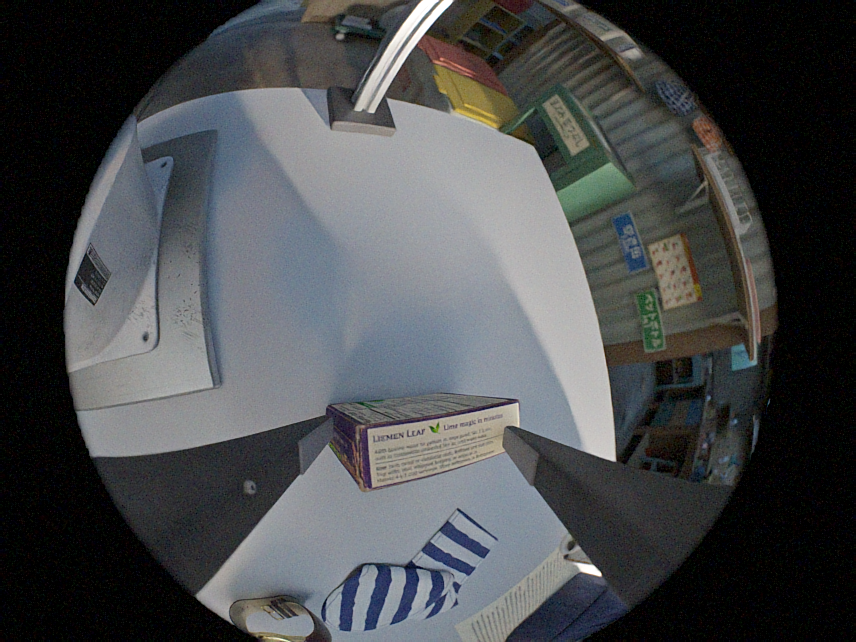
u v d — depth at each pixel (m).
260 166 0.154
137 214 0.069
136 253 0.077
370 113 0.196
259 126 0.156
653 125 0.489
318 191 0.174
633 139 0.575
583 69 0.598
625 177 0.530
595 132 0.483
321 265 0.167
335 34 1.137
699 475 0.888
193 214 0.115
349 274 0.176
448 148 0.252
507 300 0.246
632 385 2.222
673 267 0.579
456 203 0.238
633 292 0.732
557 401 0.261
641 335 0.713
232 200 0.142
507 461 0.213
